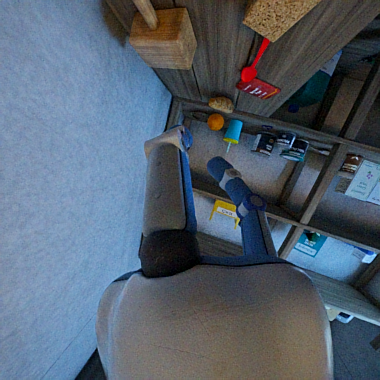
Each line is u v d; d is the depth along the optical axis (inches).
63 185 11.67
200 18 8.85
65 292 15.44
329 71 22.16
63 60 8.64
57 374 18.09
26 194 9.21
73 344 19.83
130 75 14.54
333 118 29.23
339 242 34.63
